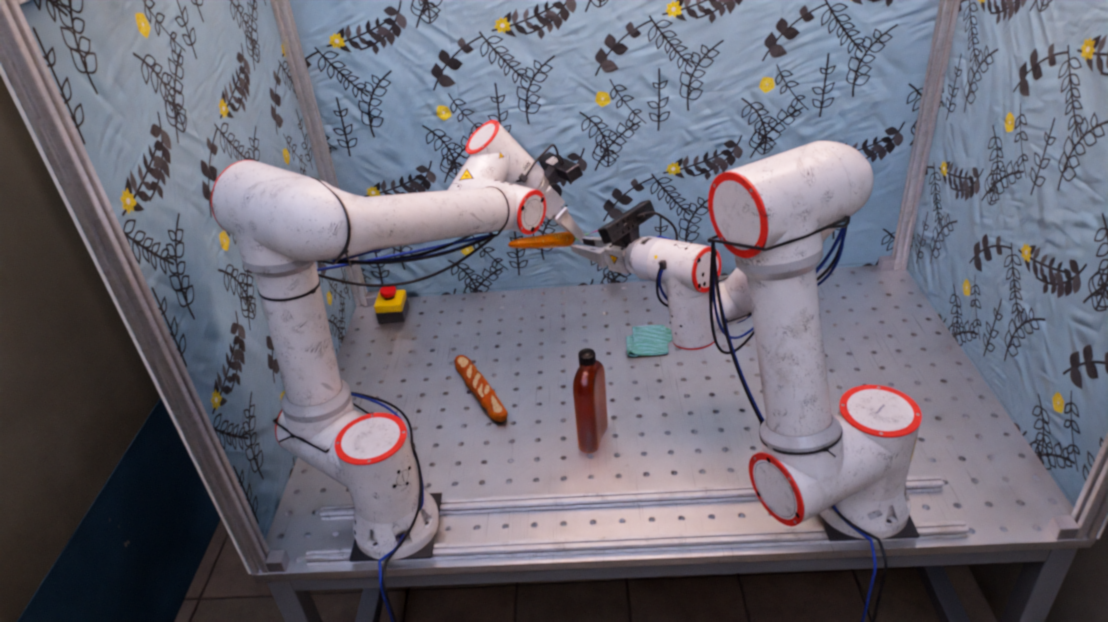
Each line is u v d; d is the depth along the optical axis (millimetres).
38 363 1671
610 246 1427
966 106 1543
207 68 1288
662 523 1331
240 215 1075
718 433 1496
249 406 1359
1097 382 1192
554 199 1496
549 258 1936
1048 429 1332
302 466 1533
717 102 1697
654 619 1975
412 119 1736
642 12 1592
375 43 1642
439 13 1604
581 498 1368
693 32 1613
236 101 1387
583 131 1743
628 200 1838
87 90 972
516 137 1755
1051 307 1299
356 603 2105
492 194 1271
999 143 1429
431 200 1160
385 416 1271
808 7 1579
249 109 1439
